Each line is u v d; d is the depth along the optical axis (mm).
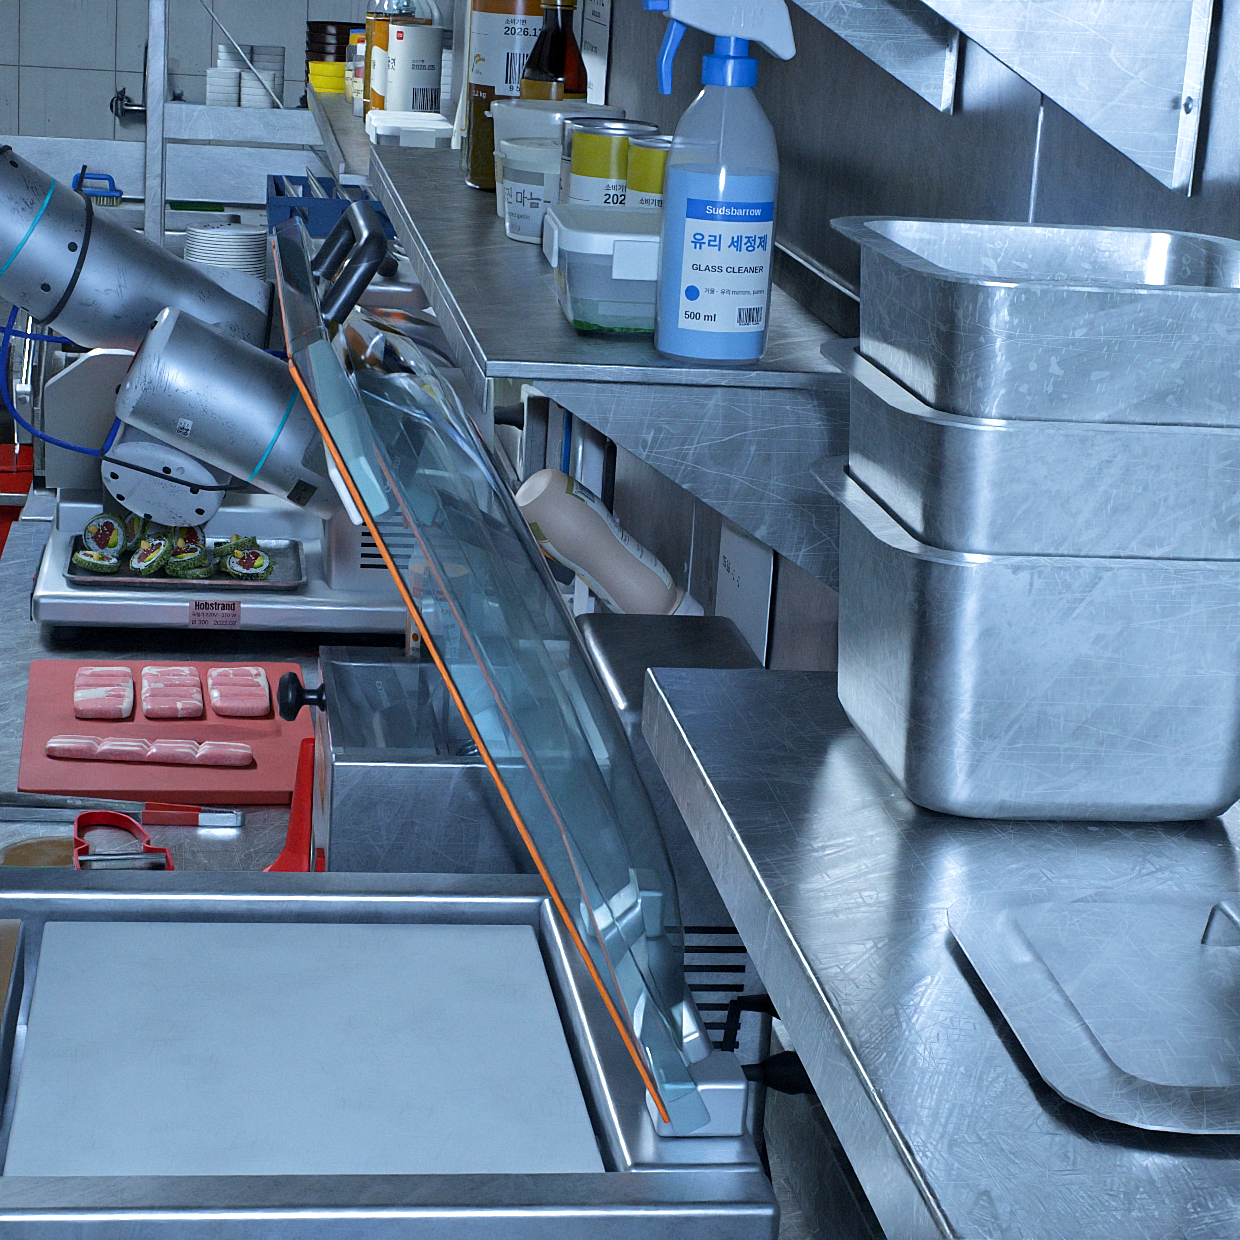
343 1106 1376
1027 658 927
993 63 1560
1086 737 940
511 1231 1254
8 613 3277
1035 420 906
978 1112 724
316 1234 1240
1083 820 962
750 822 939
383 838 1787
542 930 1624
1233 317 904
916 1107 724
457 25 5023
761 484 1825
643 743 1795
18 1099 1360
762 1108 1882
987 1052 762
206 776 2694
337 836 1782
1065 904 858
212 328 2121
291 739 2826
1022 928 835
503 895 1640
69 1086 1378
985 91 1575
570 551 2173
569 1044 1496
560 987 1538
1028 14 1222
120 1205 1229
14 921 1580
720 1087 1327
